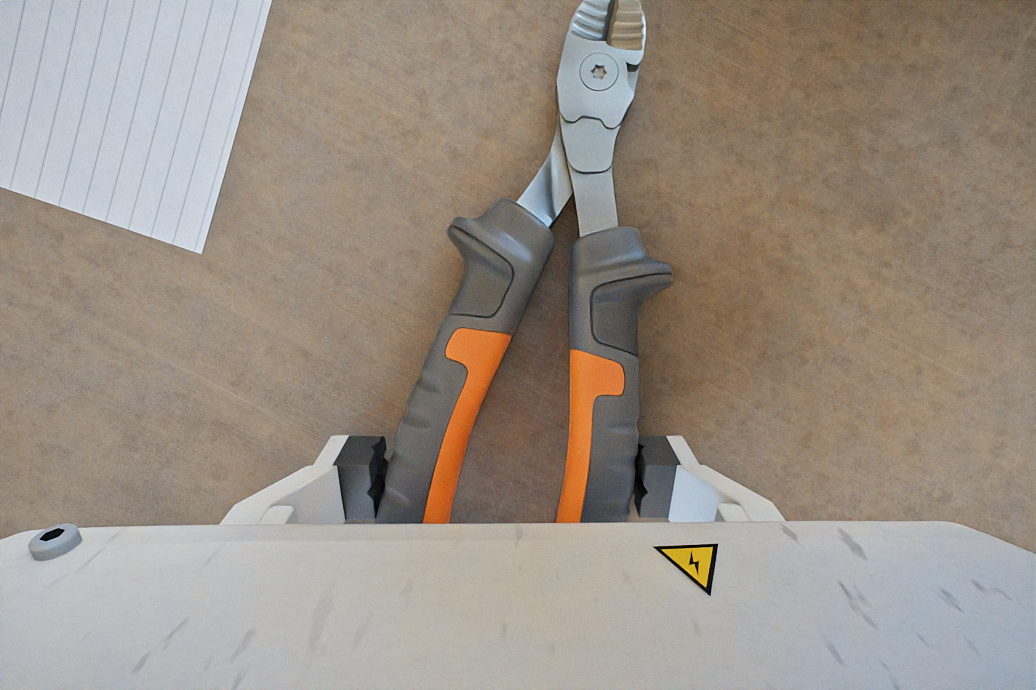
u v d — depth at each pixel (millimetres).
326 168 147
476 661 70
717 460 154
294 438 153
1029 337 152
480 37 144
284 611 76
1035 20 145
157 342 150
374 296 150
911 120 147
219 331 150
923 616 78
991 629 77
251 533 92
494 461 154
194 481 154
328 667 69
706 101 146
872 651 73
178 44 143
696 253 149
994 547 91
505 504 155
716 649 72
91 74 144
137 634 73
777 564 87
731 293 150
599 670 69
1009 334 152
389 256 149
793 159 148
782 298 151
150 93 144
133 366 151
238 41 143
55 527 89
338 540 90
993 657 73
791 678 69
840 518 156
